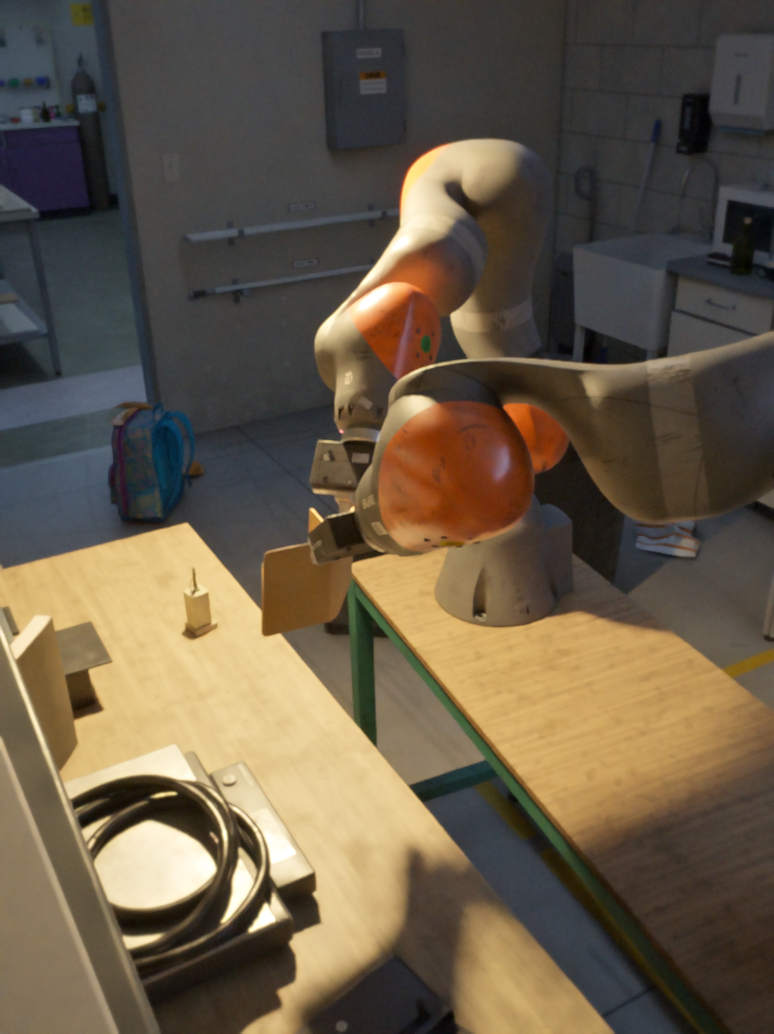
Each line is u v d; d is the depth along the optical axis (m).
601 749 1.529
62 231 9.360
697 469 0.763
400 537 0.894
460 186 1.492
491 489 0.800
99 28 3.955
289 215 4.588
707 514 0.799
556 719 1.595
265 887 1.065
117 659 1.566
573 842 1.366
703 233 4.442
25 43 9.660
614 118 4.755
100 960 0.331
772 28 3.889
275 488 4.213
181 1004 1.018
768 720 1.581
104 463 4.491
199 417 4.759
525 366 0.848
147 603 1.713
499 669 1.719
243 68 4.234
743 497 0.779
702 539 3.727
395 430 0.849
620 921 1.293
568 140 5.077
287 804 1.271
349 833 1.224
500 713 1.612
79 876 0.364
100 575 1.803
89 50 9.989
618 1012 1.991
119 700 1.473
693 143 4.265
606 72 4.729
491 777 2.447
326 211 4.670
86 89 9.880
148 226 4.295
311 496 4.136
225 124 4.287
